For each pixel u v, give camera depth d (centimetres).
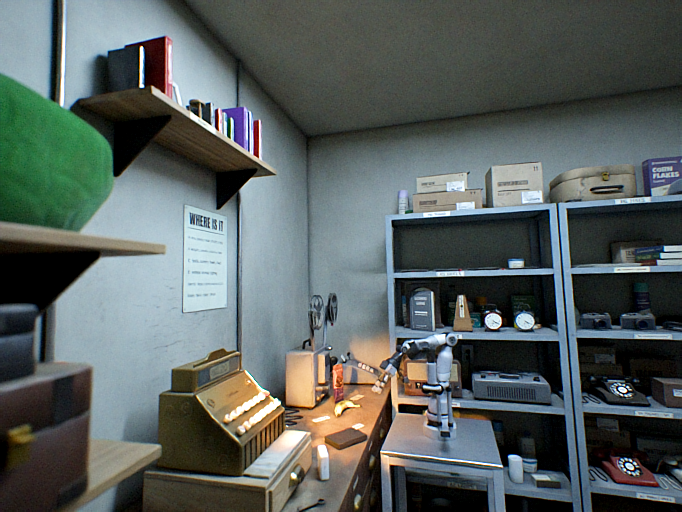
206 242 156.7
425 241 261.0
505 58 194.0
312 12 157.7
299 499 112.3
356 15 160.0
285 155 246.5
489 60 195.3
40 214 59.3
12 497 47.8
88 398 58.2
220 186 165.4
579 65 202.7
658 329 195.7
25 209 56.8
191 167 149.8
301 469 115.9
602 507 193.1
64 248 60.7
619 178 198.6
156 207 130.0
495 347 244.1
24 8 91.5
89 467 65.4
